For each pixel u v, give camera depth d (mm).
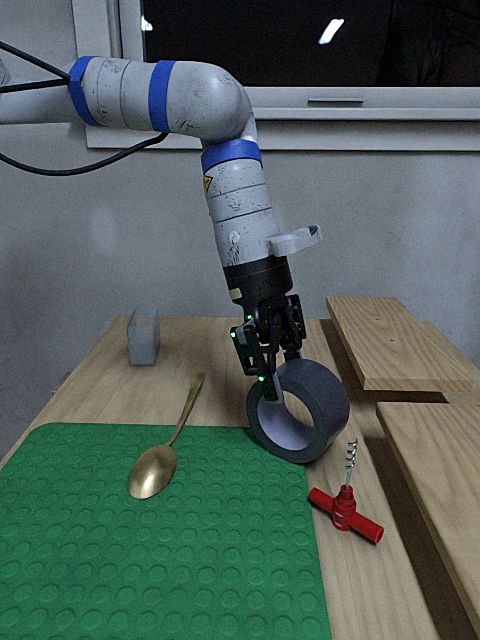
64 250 1130
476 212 1069
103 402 693
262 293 506
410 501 506
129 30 991
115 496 504
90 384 744
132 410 673
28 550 437
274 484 524
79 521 471
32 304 1183
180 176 1060
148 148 1040
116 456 568
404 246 1101
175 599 391
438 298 1144
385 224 1084
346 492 455
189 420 649
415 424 523
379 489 523
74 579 409
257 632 366
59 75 483
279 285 510
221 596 394
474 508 403
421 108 952
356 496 512
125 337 925
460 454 473
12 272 1154
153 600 390
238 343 500
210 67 452
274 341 520
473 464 458
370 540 456
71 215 1099
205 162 508
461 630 373
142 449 582
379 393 725
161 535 455
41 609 383
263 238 497
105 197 1082
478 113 950
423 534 463
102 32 949
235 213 491
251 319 511
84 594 395
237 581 408
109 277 1151
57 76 514
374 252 1108
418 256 1109
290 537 454
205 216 1090
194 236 1108
